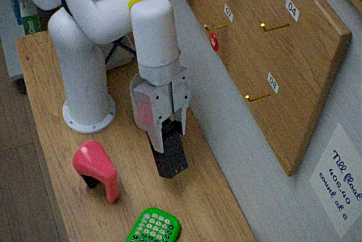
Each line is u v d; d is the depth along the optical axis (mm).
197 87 1175
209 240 1062
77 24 976
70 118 1211
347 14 575
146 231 1043
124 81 1298
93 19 898
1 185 2117
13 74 2289
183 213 1095
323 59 618
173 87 985
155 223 1057
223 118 1068
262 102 821
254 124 923
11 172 2156
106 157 1032
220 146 1134
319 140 717
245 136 979
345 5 574
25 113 2340
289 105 736
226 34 884
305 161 774
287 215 889
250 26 786
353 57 588
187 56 1183
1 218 2029
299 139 734
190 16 1089
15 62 2332
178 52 986
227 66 920
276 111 782
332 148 684
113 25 907
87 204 1095
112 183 1041
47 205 2077
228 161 1110
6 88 2420
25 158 2201
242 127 982
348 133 641
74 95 1122
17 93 2406
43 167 2180
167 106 987
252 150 965
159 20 878
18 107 2358
